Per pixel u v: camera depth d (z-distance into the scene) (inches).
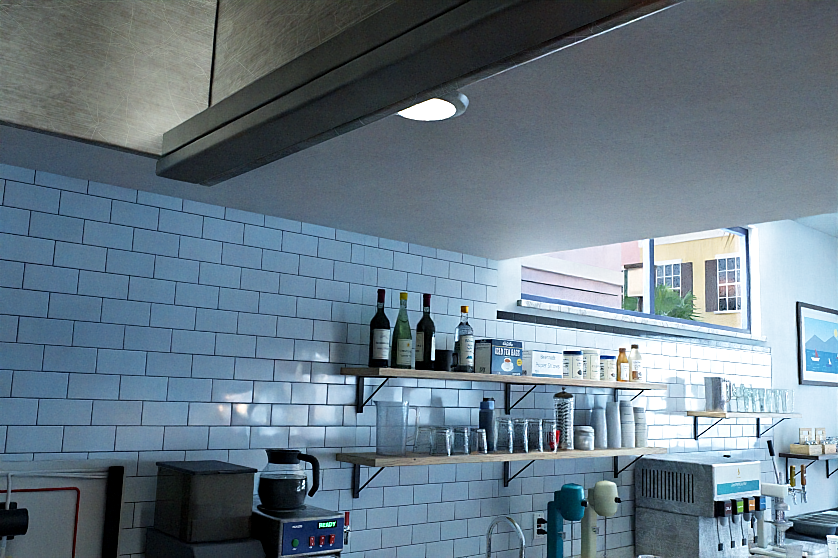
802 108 62.49
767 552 169.22
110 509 89.74
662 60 54.72
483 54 15.03
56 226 90.91
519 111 65.80
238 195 98.82
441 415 127.92
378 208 103.18
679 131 69.13
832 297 237.21
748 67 55.25
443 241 124.24
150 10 24.79
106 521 89.64
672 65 55.47
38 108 22.29
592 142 73.10
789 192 87.63
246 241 107.20
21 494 85.08
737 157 75.82
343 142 75.91
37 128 22.26
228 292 104.75
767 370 204.75
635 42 52.11
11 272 87.28
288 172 87.31
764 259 209.08
